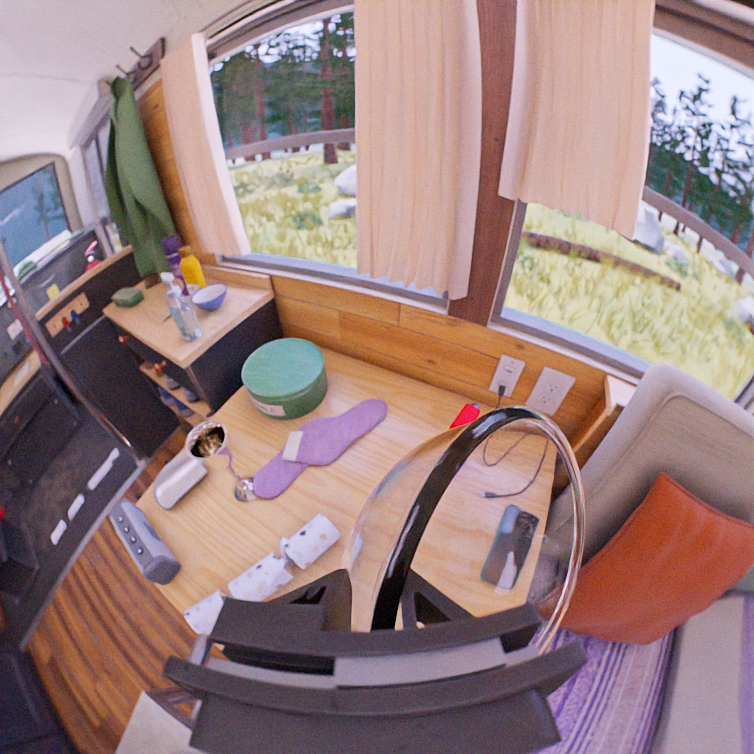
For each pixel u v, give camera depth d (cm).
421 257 45.8
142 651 52.7
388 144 33.9
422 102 27.8
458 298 48.6
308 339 80.9
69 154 73.3
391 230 46.1
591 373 46.3
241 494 48.7
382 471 54.0
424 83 25.6
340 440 57.2
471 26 15.4
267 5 17.4
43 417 99.0
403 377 71.3
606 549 31.7
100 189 84.7
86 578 66.5
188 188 55.6
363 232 47.9
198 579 37.4
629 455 30.8
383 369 73.3
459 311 53.0
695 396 22.3
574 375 48.6
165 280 47.5
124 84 30.9
